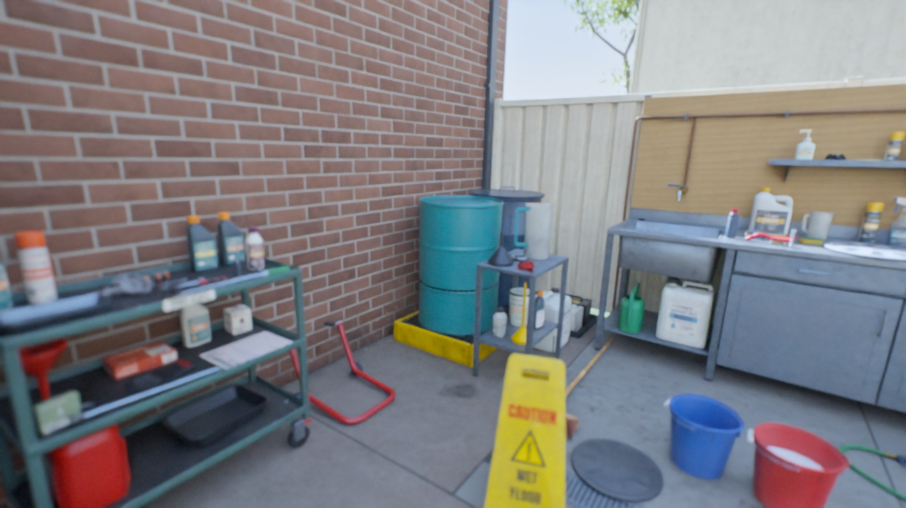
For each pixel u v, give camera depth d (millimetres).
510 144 3921
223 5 1939
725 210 2992
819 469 1596
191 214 1956
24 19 1455
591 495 1779
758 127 2811
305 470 1874
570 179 3667
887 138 2501
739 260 2495
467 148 3709
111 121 1675
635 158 3375
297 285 1848
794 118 2706
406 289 3310
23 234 1398
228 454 1705
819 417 2368
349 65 2549
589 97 3451
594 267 3706
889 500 1821
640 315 2931
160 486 1515
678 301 2767
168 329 1953
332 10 2400
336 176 2592
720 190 2987
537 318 2736
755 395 2560
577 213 3707
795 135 2718
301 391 1975
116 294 1533
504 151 3974
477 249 2792
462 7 3350
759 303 2475
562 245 3815
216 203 2038
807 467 1605
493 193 3425
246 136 2107
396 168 3012
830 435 2220
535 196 3302
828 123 2625
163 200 1859
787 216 2671
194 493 1746
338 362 2807
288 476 1839
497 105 3906
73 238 1635
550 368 1593
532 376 1667
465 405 2370
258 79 2114
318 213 2524
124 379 1612
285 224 2359
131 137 1735
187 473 1584
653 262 2803
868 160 2464
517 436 1611
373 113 2759
